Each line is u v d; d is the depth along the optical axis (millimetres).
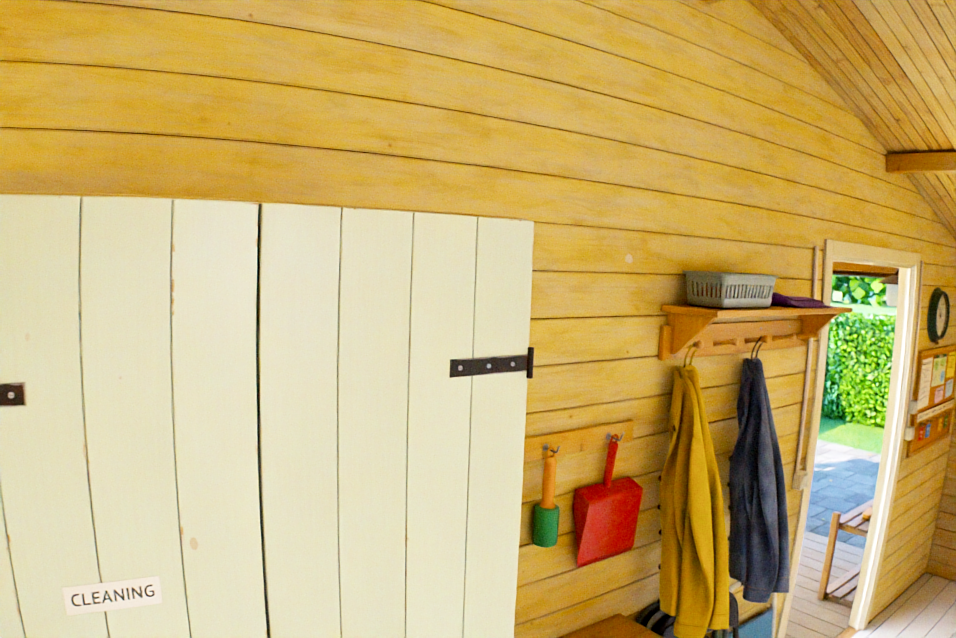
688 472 1850
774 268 2239
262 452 746
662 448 1974
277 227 733
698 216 1970
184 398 691
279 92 1241
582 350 1747
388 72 1366
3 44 943
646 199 1834
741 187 2088
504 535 959
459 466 902
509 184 1567
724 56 2004
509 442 947
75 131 1039
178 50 1122
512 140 1560
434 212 865
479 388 909
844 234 2537
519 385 947
